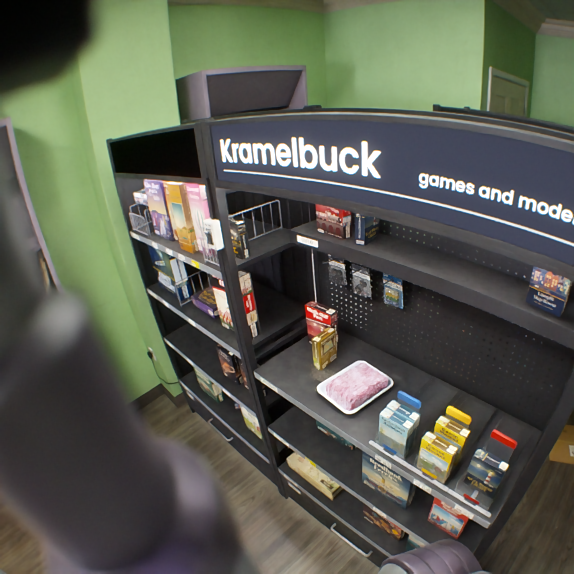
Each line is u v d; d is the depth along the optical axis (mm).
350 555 1753
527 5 1660
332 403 1256
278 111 1157
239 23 1756
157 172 1156
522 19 1832
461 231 563
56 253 1663
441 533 1199
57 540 56
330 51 2320
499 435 912
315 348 1328
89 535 58
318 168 691
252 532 1851
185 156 983
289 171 746
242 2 1656
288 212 1419
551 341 965
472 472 949
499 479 890
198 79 1572
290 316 1582
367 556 1545
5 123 937
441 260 1018
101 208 1715
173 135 970
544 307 812
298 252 1515
